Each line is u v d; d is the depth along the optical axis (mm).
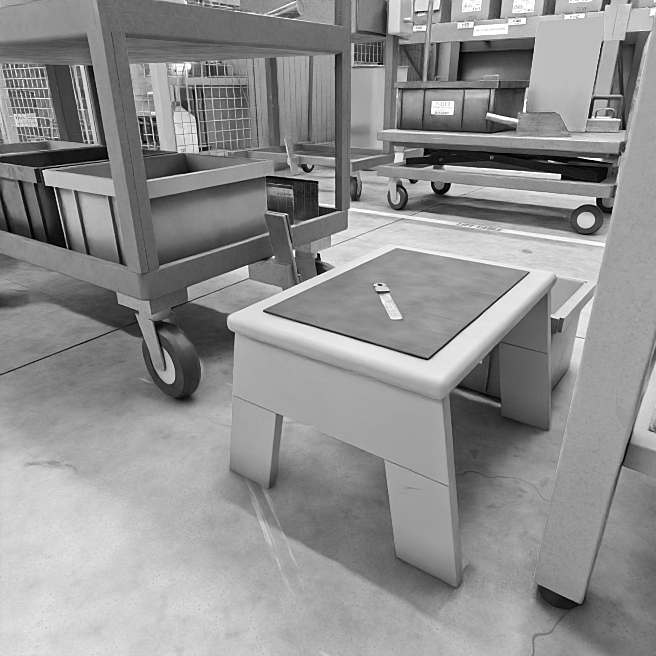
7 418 805
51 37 643
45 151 1074
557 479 456
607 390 405
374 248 1638
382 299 605
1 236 911
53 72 1425
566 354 880
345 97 971
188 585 533
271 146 2804
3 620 499
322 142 3369
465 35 3112
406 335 519
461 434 761
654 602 512
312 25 855
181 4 656
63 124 1481
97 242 813
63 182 795
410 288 640
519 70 3987
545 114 1739
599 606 509
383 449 519
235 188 865
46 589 530
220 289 1319
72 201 813
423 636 482
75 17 603
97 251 822
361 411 519
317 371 536
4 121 3181
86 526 606
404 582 535
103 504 637
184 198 785
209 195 823
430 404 467
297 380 558
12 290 1316
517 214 2058
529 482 668
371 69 2890
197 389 879
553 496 464
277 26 794
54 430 776
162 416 807
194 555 567
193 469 695
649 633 483
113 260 805
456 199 2338
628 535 589
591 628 488
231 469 694
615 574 542
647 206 348
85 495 652
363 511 624
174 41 670
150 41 668
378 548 574
